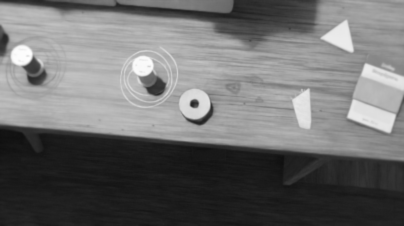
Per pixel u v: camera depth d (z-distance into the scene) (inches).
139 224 58.11
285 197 58.51
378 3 31.61
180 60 31.04
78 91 30.74
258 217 58.10
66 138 60.20
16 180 59.29
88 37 31.41
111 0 30.92
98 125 30.30
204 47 31.19
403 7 31.54
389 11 31.50
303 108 30.31
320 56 30.98
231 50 31.13
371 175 55.55
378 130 29.86
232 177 59.04
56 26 31.58
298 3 31.68
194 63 30.99
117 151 59.81
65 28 31.55
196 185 58.91
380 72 30.56
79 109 30.51
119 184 59.04
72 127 30.30
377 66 30.64
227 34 31.34
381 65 30.65
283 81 30.70
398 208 58.10
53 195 58.89
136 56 31.13
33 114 30.49
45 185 59.13
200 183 58.95
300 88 30.60
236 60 31.00
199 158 58.48
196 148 58.42
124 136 30.33
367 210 58.10
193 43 31.25
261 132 30.10
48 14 31.75
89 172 59.37
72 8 31.81
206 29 31.42
